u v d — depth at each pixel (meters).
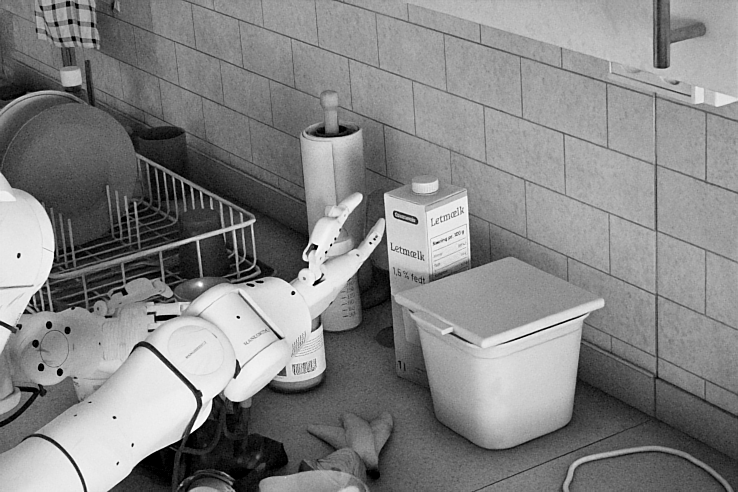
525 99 1.973
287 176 2.522
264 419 1.984
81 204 2.484
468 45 2.041
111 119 2.463
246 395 1.648
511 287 1.903
